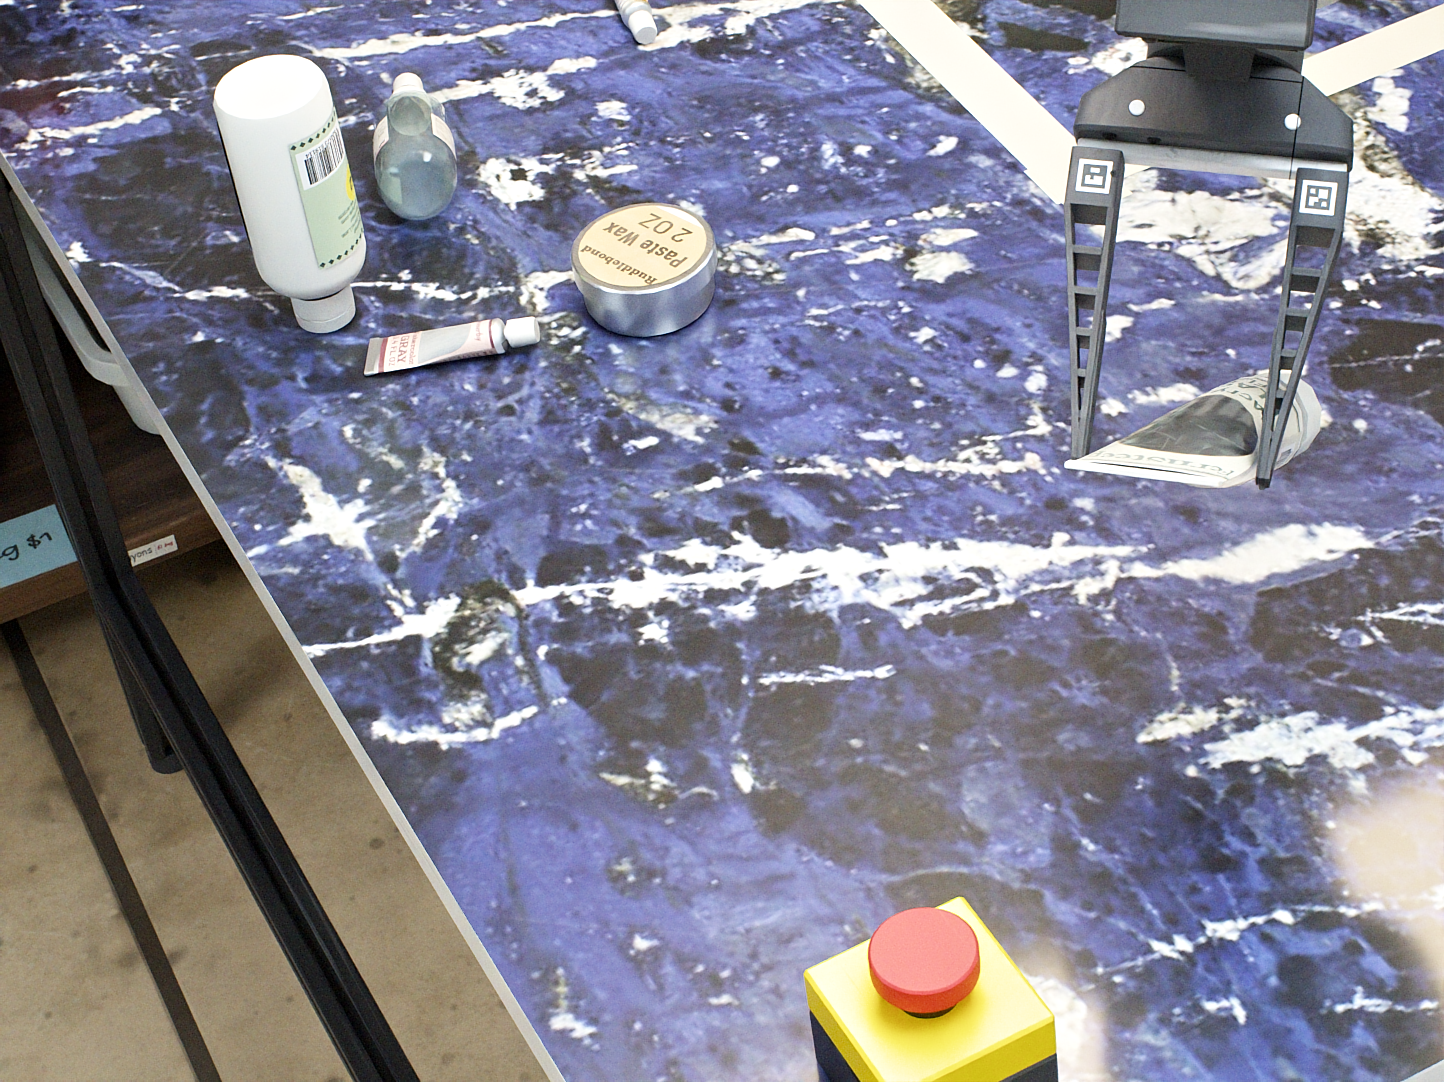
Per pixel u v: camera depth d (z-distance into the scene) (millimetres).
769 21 1700
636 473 1448
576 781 1313
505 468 1460
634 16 1693
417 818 1308
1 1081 2327
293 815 2489
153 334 1561
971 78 1642
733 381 1488
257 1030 2336
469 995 2338
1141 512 1393
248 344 1547
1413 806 1255
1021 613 1356
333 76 1707
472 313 1546
